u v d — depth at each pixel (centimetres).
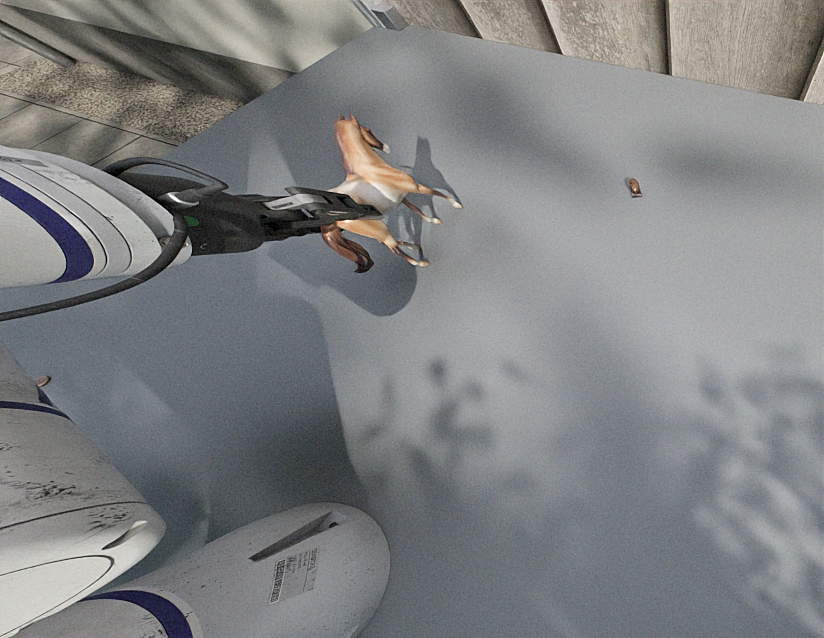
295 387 36.1
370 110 54.9
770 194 46.3
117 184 17.0
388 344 38.0
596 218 45.0
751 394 35.1
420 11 61.4
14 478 12.0
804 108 53.6
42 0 133.6
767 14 44.0
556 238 43.7
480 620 27.8
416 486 31.9
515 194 47.0
